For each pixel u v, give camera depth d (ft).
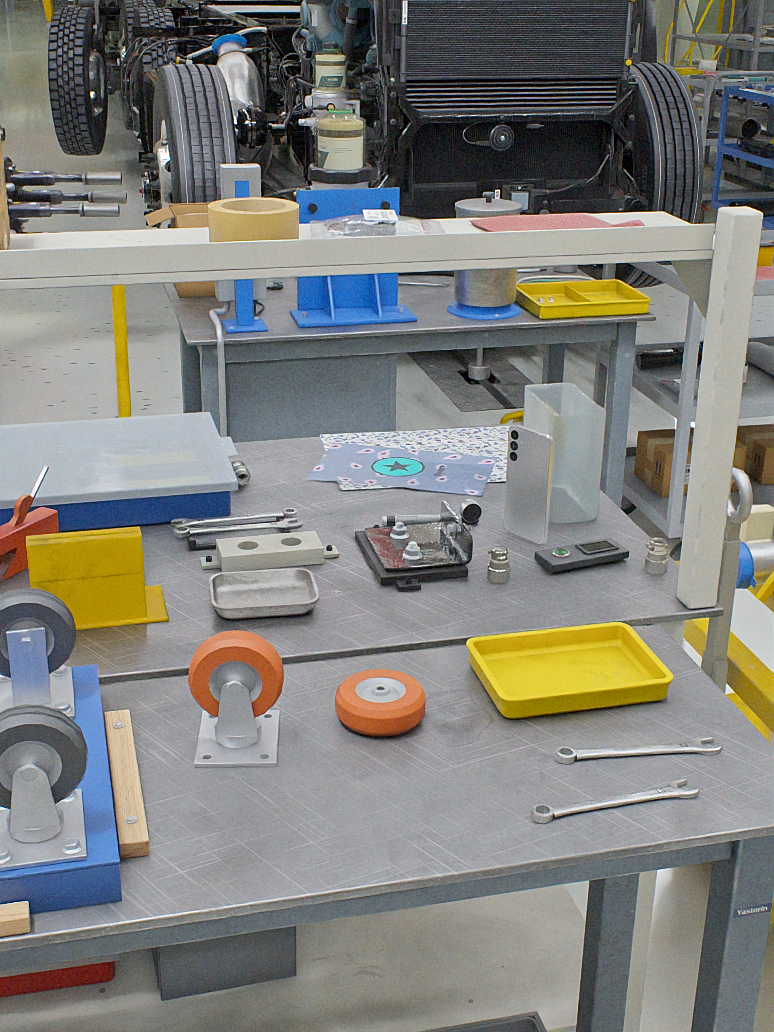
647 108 19.730
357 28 17.644
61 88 31.550
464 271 11.317
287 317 11.334
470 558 6.074
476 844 4.291
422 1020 6.719
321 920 4.288
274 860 4.203
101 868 3.957
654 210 19.853
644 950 6.628
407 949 7.186
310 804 4.474
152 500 6.490
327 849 4.257
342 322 11.105
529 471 6.317
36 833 3.993
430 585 5.984
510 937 7.283
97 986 6.903
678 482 12.219
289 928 6.860
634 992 6.720
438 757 4.739
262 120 19.247
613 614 5.754
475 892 4.396
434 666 5.326
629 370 11.800
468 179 16.905
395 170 16.433
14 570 6.007
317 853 4.238
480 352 18.441
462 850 4.262
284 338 10.815
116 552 5.485
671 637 5.573
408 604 5.813
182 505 6.537
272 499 6.861
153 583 5.964
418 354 19.563
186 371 12.473
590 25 16.211
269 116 36.428
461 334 11.328
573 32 16.221
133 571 5.535
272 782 4.587
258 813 4.425
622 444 12.063
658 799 4.528
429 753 4.762
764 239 13.676
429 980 6.976
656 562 6.095
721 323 5.315
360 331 10.970
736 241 5.193
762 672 7.272
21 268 4.715
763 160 25.499
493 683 5.017
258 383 11.216
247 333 10.869
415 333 11.071
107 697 5.077
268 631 5.572
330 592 5.907
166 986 6.784
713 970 4.829
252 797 4.506
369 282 11.442
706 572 5.744
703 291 5.553
